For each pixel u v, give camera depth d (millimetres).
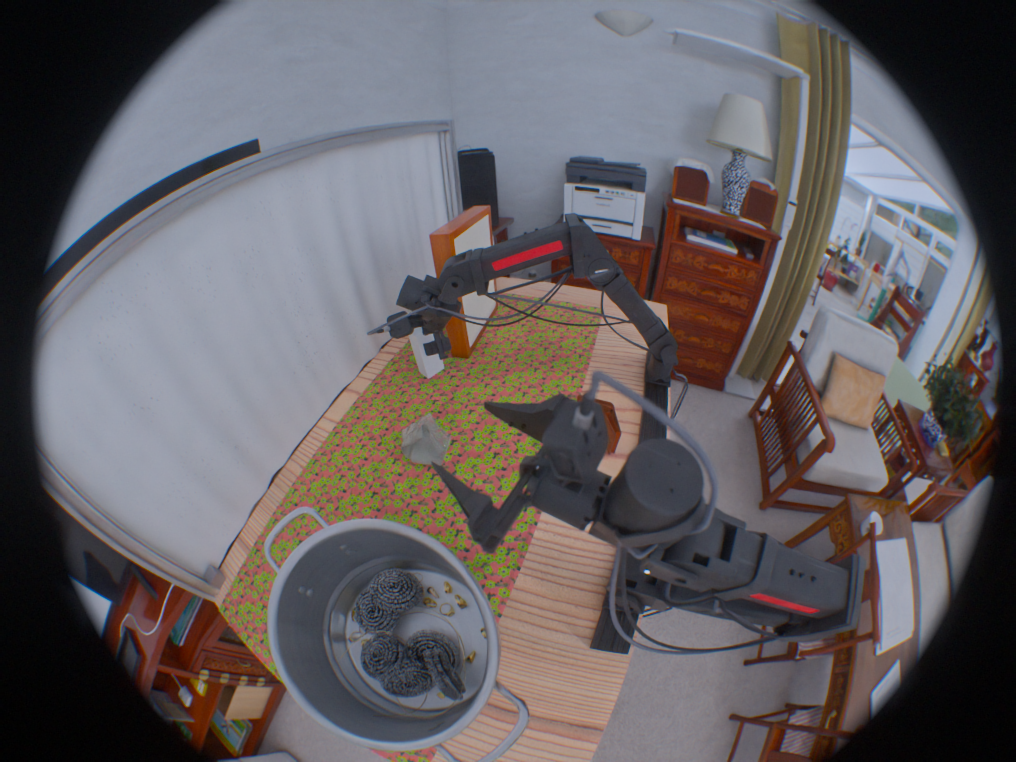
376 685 299
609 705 281
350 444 660
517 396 752
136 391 234
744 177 971
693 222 1508
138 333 224
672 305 1607
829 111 506
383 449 651
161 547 254
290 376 605
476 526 240
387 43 790
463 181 1532
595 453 222
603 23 827
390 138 647
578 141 1481
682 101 1061
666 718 601
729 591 200
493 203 1631
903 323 1315
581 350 865
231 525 449
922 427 630
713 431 1601
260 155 318
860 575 140
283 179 423
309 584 314
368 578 430
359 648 345
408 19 766
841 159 665
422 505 558
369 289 803
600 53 1003
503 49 1116
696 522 190
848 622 111
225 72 278
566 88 1242
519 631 390
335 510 540
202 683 271
